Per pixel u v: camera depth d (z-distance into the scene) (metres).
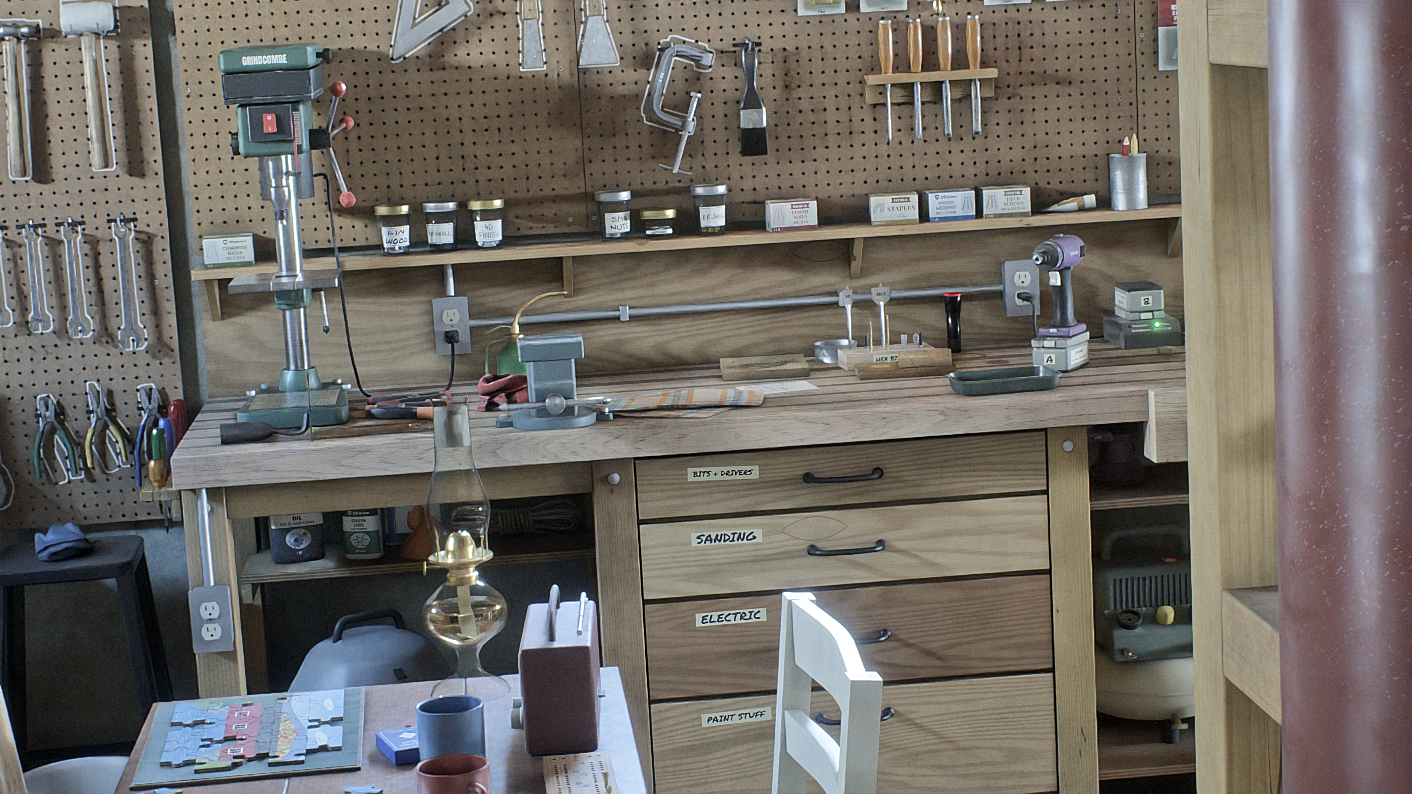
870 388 4.817
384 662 4.871
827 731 4.738
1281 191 0.904
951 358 4.914
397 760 3.136
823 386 4.871
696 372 5.138
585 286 5.195
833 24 5.160
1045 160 5.246
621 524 4.637
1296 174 0.893
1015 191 5.176
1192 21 1.475
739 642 4.695
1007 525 4.711
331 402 4.754
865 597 4.706
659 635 4.678
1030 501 4.709
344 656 4.886
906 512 4.689
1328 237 0.885
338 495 4.588
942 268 5.262
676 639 4.683
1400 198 0.870
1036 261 4.810
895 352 5.058
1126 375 4.803
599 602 4.709
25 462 5.135
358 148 5.105
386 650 4.897
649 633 4.676
